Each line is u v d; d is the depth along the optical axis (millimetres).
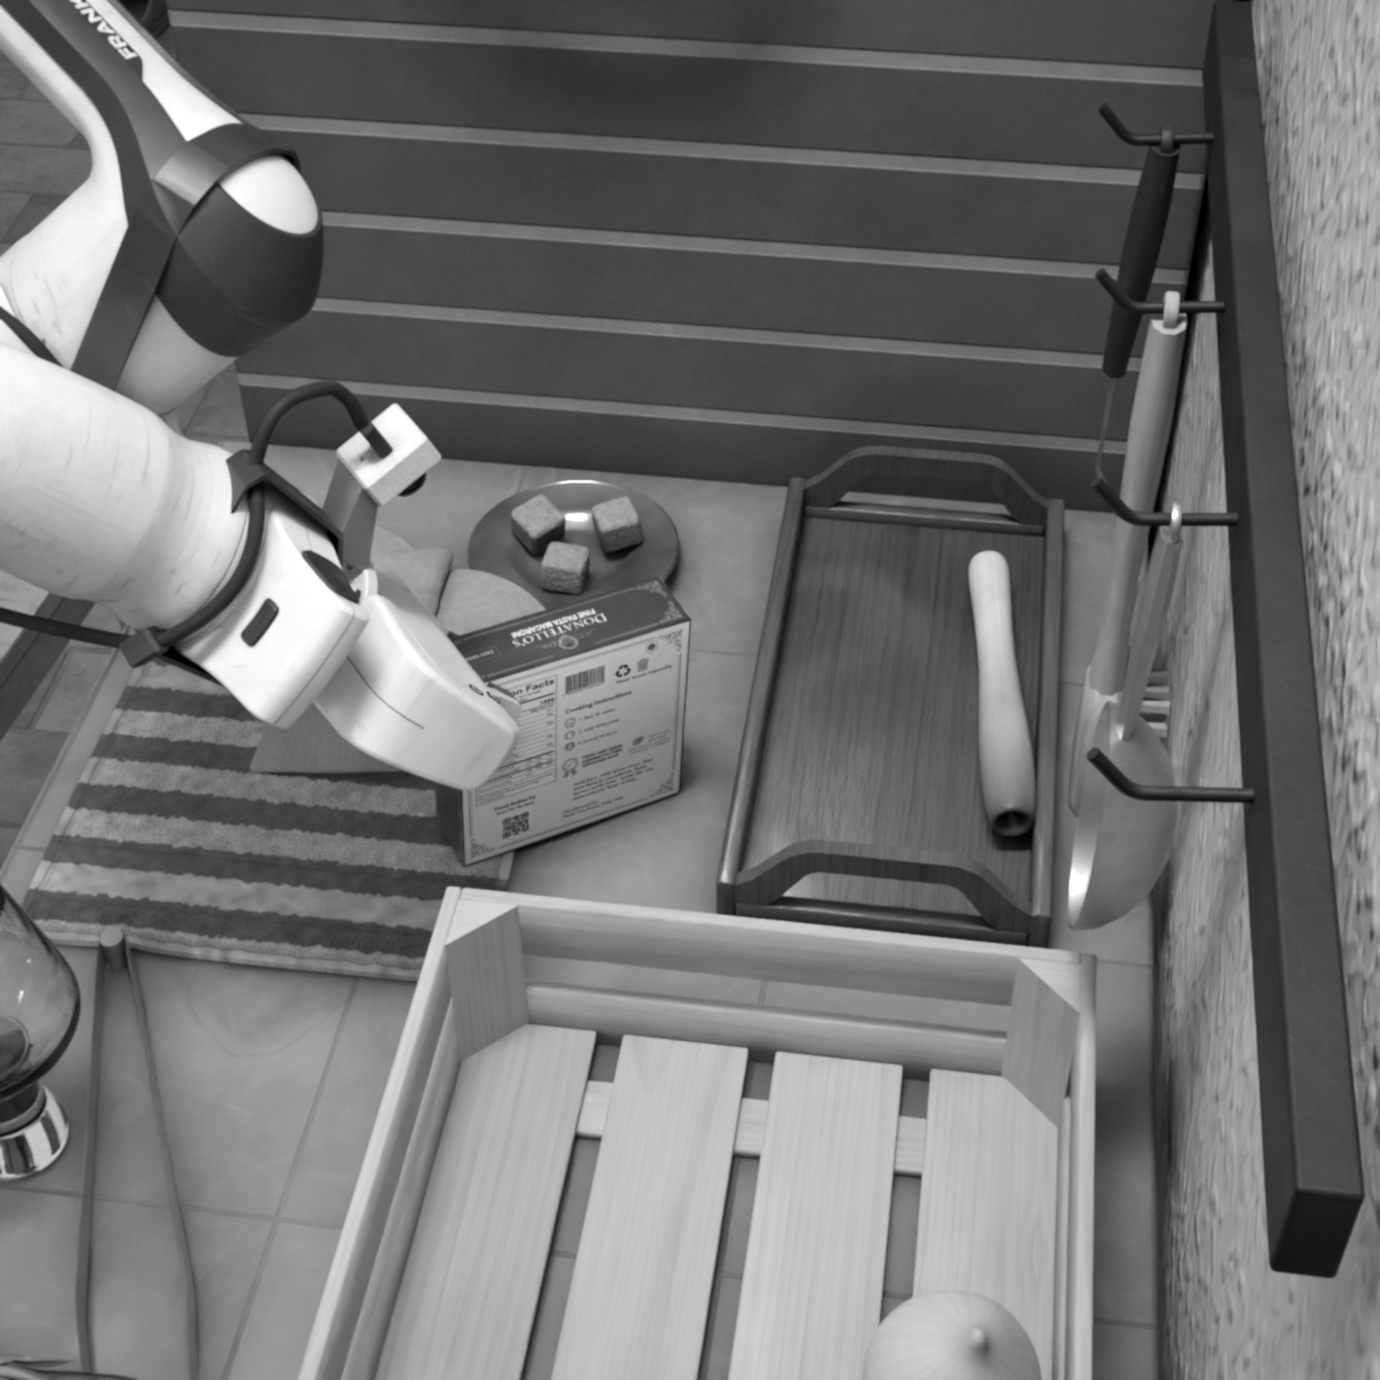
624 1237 961
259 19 1207
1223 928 926
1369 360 711
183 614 911
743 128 1210
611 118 1218
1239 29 1013
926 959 974
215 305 878
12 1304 953
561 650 1066
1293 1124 562
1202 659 1087
